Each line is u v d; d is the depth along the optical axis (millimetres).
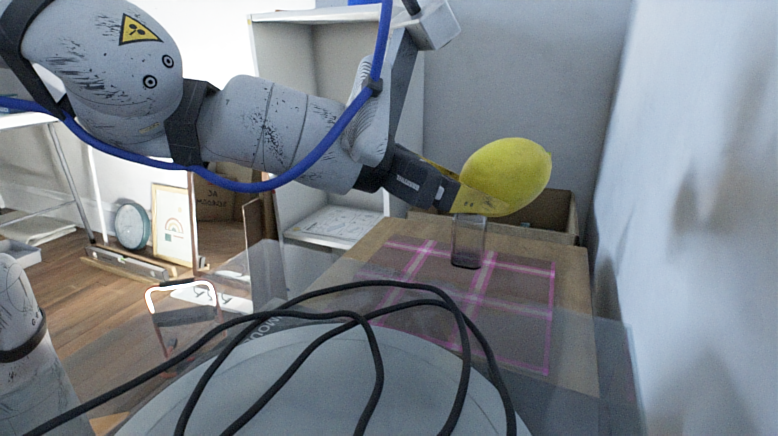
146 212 1991
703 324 286
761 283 221
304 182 306
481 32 1056
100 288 1708
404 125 1047
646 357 405
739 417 221
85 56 210
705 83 356
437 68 1141
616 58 953
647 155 534
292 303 297
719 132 310
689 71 407
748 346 224
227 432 195
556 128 1070
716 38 344
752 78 268
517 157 348
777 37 242
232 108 259
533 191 355
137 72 222
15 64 216
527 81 1055
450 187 300
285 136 273
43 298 1645
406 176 301
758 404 206
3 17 206
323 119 284
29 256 1890
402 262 655
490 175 352
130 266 1799
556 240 847
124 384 219
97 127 253
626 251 572
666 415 328
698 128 357
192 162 287
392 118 316
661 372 356
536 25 997
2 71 2105
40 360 459
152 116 252
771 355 202
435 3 270
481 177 357
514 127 1115
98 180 2111
